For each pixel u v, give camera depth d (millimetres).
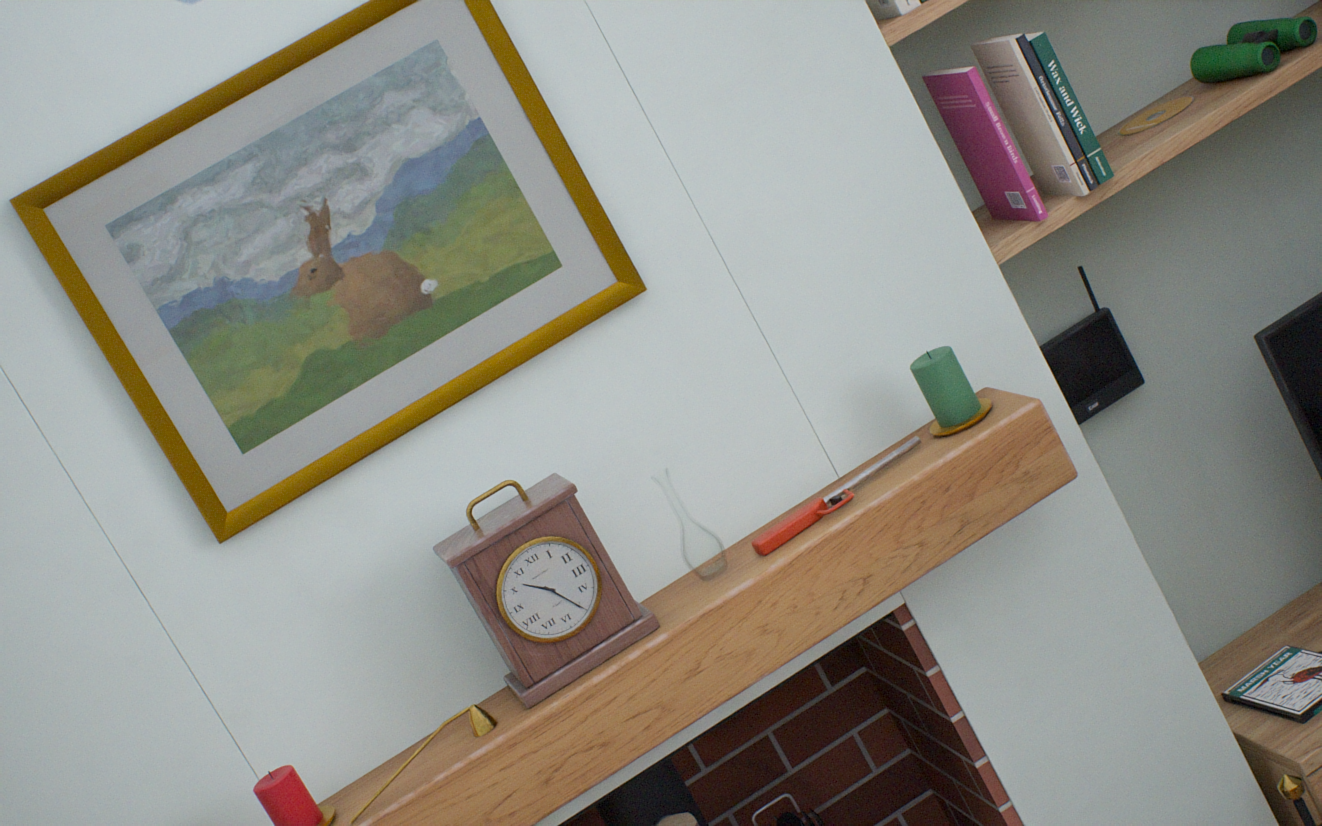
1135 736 3079
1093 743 3063
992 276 2949
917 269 2920
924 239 2918
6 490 2642
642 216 2813
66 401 2649
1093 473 3019
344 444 2726
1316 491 3526
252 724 2750
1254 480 3494
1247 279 3453
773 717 3288
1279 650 3354
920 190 2909
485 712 2702
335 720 2777
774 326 2876
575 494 2828
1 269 2613
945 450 2798
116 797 2715
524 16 2746
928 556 2782
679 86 2808
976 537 2797
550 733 2675
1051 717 3042
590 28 2770
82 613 2680
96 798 2708
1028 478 2808
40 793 2690
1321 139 3462
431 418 2769
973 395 2846
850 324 2903
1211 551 3487
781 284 2872
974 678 3005
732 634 2724
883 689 3286
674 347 2843
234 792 2753
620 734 2699
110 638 2692
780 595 2735
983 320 2953
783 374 2887
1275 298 3470
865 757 3334
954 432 2834
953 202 2923
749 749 3283
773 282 2869
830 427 2911
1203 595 3492
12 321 2623
